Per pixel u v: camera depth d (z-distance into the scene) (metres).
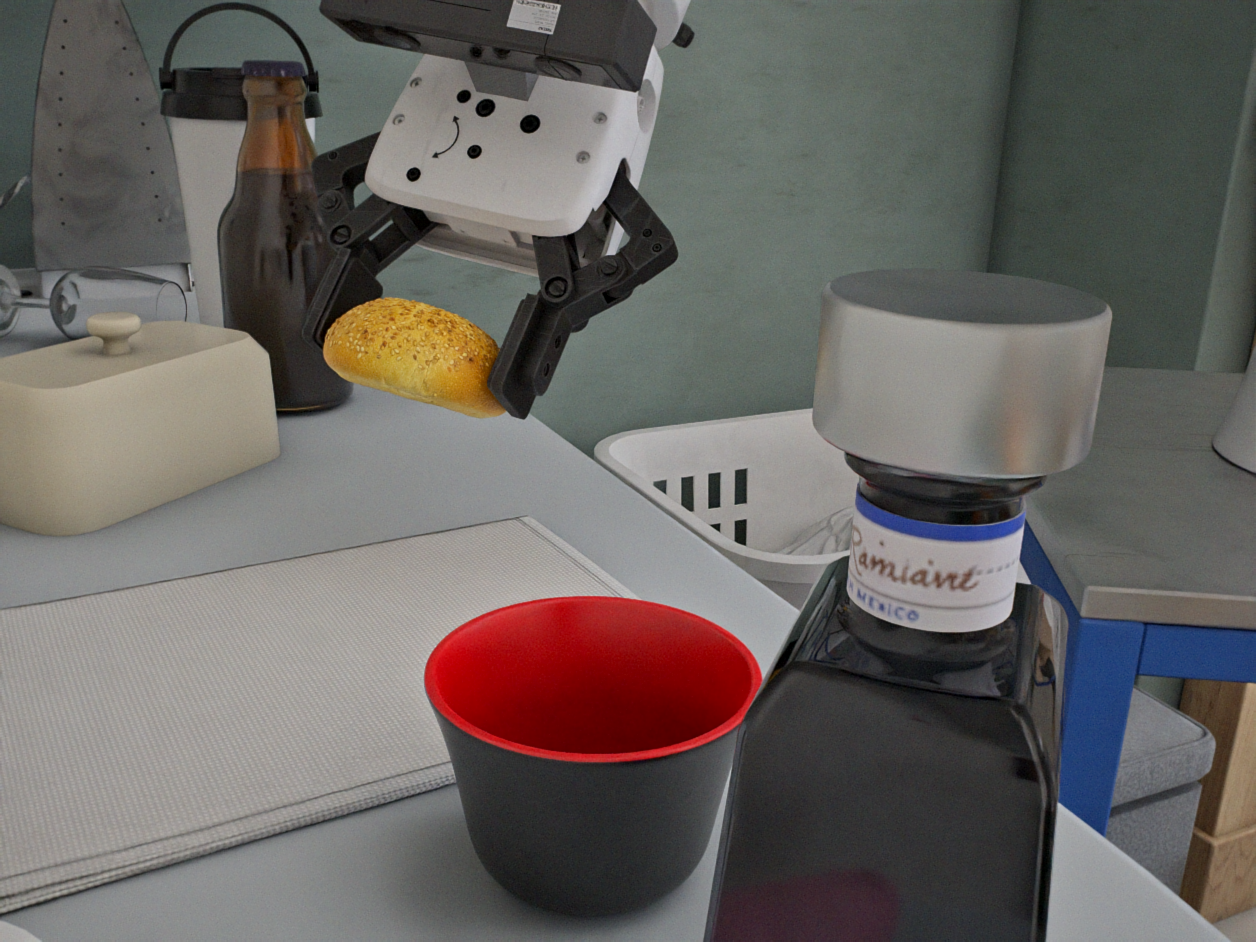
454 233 0.530
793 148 1.492
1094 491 0.674
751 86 1.442
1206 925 0.326
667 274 1.470
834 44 1.472
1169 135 1.396
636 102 0.500
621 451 1.406
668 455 1.444
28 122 1.135
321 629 0.456
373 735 0.390
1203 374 0.917
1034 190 1.586
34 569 0.507
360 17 0.470
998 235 1.653
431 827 0.354
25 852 0.330
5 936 0.242
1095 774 0.586
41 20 1.114
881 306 0.171
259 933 0.311
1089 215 1.511
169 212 1.033
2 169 1.137
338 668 0.429
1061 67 1.523
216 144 0.736
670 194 1.439
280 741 0.385
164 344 0.605
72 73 0.970
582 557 0.524
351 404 0.734
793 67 1.458
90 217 1.008
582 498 0.601
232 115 0.726
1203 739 1.375
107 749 0.378
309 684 0.418
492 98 0.497
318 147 1.252
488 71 0.489
